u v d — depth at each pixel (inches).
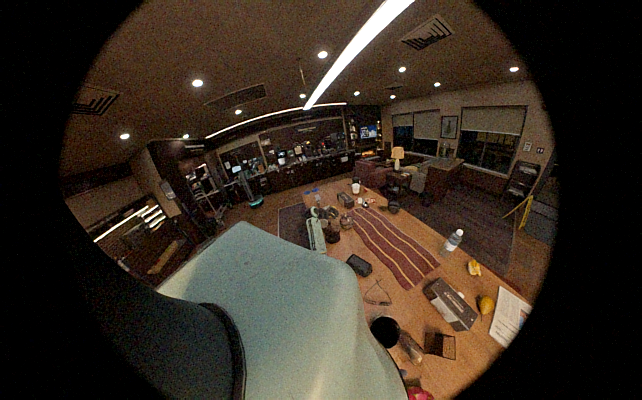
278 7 11.03
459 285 8.57
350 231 30.87
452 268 11.60
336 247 27.24
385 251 21.94
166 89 20.47
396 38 20.57
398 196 82.44
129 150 31.26
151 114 25.23
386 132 164.24
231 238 3.70
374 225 30.13
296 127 151.94
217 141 130.83
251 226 4.29
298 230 84.92
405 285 13.87
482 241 25.82
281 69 42.87
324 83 27.29
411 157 133.65
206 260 2.77
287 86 64.02
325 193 55.15
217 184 136.15
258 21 13.97
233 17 10.28
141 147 38.79
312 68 47.01
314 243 20.14
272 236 3.60
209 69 24.92
